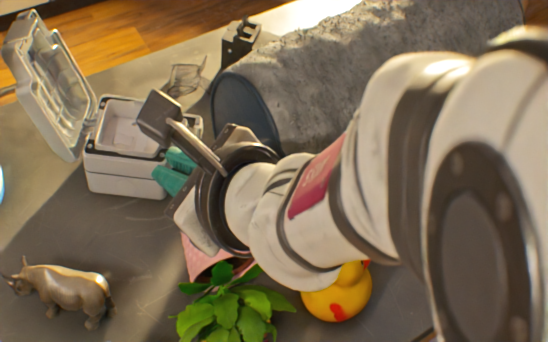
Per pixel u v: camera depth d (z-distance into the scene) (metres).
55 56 0.887
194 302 0.787
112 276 0.823
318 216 0.274
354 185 0.215
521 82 0.107
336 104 0.804
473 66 0.131
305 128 0.776
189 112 1.021
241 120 0.827
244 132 0.494
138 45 2.348
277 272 0.402
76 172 0.923
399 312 0.830
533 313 0.100
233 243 0.465
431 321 0.827
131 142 0.910
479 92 0.118
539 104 0.102
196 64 1.094
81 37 2.344
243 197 0.427
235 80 0.812
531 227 0.100
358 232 0.231
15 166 0.919
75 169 0.926
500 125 0.109
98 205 0.890
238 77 0.798
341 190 0.232
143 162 0.861
